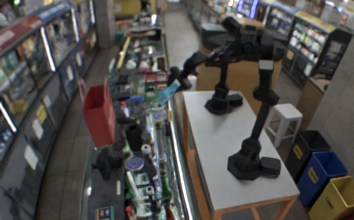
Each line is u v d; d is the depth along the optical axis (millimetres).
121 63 1358
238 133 1307
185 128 1702
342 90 1728
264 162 1141
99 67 2891
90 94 799
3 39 704
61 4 1449
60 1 1431
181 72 890
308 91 2425
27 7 908
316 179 1917
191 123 1257
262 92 750
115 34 3350
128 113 1013
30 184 1282
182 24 5242
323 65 3431
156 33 1688
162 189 777
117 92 1077
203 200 1701
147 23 1952
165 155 896
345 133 1834
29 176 1272
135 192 762
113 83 1134
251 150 1042
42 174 1498
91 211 679
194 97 1431
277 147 2640
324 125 2061
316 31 3085
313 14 3224
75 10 1798
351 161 1845
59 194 1546
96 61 3006
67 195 1571
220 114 1379
